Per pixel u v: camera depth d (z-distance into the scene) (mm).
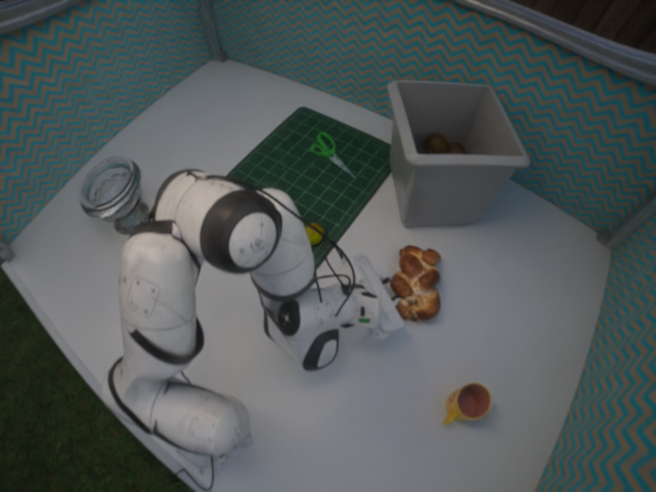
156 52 1269
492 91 908
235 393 867
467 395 847
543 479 722
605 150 864
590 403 735
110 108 1230
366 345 929
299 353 722
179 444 487
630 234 955
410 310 934
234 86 1442
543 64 808
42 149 1043
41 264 1038
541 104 906
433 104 979
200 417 488
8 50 821
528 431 801
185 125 1330
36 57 879
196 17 1327
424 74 1083
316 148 1250
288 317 689
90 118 1169
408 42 1018
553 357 895
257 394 868
